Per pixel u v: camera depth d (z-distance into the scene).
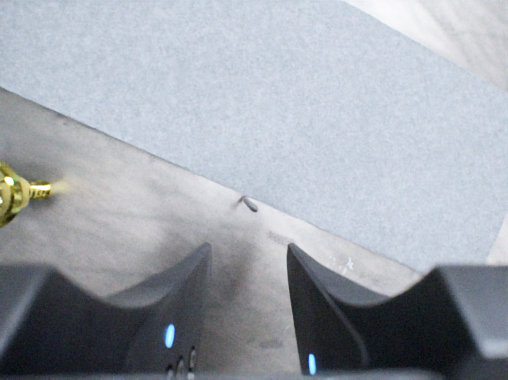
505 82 0.230
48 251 0.196
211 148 0.201
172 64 0.195
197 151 0.200
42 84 0.186
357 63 0.210
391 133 0.216
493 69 0.228
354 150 0.213
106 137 0.196
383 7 0.214
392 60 0.213
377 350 0.055
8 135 0.189
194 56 0.196
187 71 0.196
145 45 0.192
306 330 0.108
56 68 0.186
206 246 0.138
